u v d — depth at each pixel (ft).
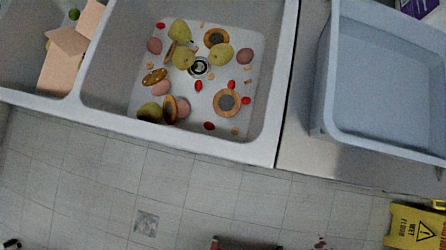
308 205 4.440
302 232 4.359
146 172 4.553
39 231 4.316
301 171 1.643
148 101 2.688
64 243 4.288
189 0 2.483
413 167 1.637
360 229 4.339
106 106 2.198
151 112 2.347
